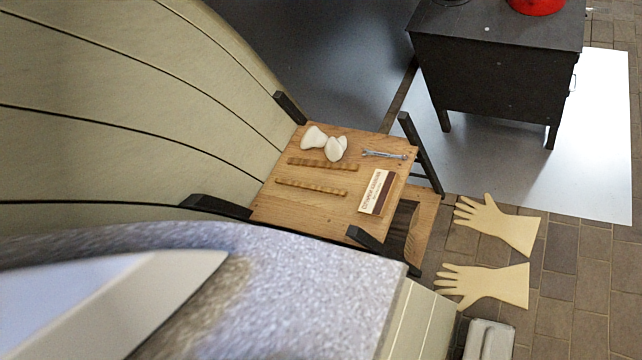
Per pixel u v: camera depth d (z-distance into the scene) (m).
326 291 0.390
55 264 0.370
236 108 0.799
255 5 0.774
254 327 0.377
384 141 0.978
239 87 0.799
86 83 0.619
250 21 0.767
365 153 0.957
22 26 0.588
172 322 0.392
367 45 1.302
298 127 1.014
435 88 1.250
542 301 1.127
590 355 1.032
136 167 0.675
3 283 0.365
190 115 0.713
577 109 1.588
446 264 1.198
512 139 1.501
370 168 0.929
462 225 1.288
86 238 0.452
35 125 0.606
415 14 1.050
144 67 0.652
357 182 0.905
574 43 0.957
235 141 0.810
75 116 0.624
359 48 1.251
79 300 0.348
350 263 0.409
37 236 0.460
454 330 1.081
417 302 0.596
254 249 0.421
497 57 1.040
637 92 1.641
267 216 0.852
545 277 1.172
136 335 0.374
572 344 1.049
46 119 0.609
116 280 0.354
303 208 0.864
